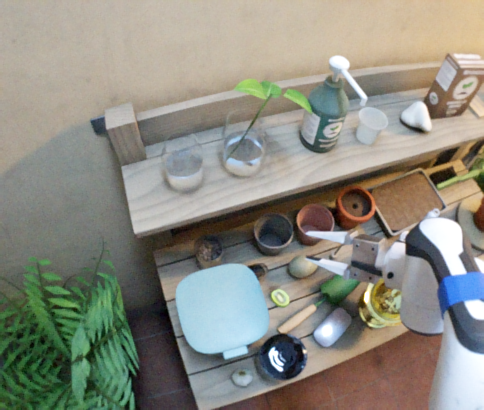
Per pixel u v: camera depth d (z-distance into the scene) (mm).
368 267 618
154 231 578
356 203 959
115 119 554
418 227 456
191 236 1126
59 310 934
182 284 718
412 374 1557
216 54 574
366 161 645
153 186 609
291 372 705
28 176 652
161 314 1718
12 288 1027
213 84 632
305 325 872
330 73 666
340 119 574
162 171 624
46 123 563
